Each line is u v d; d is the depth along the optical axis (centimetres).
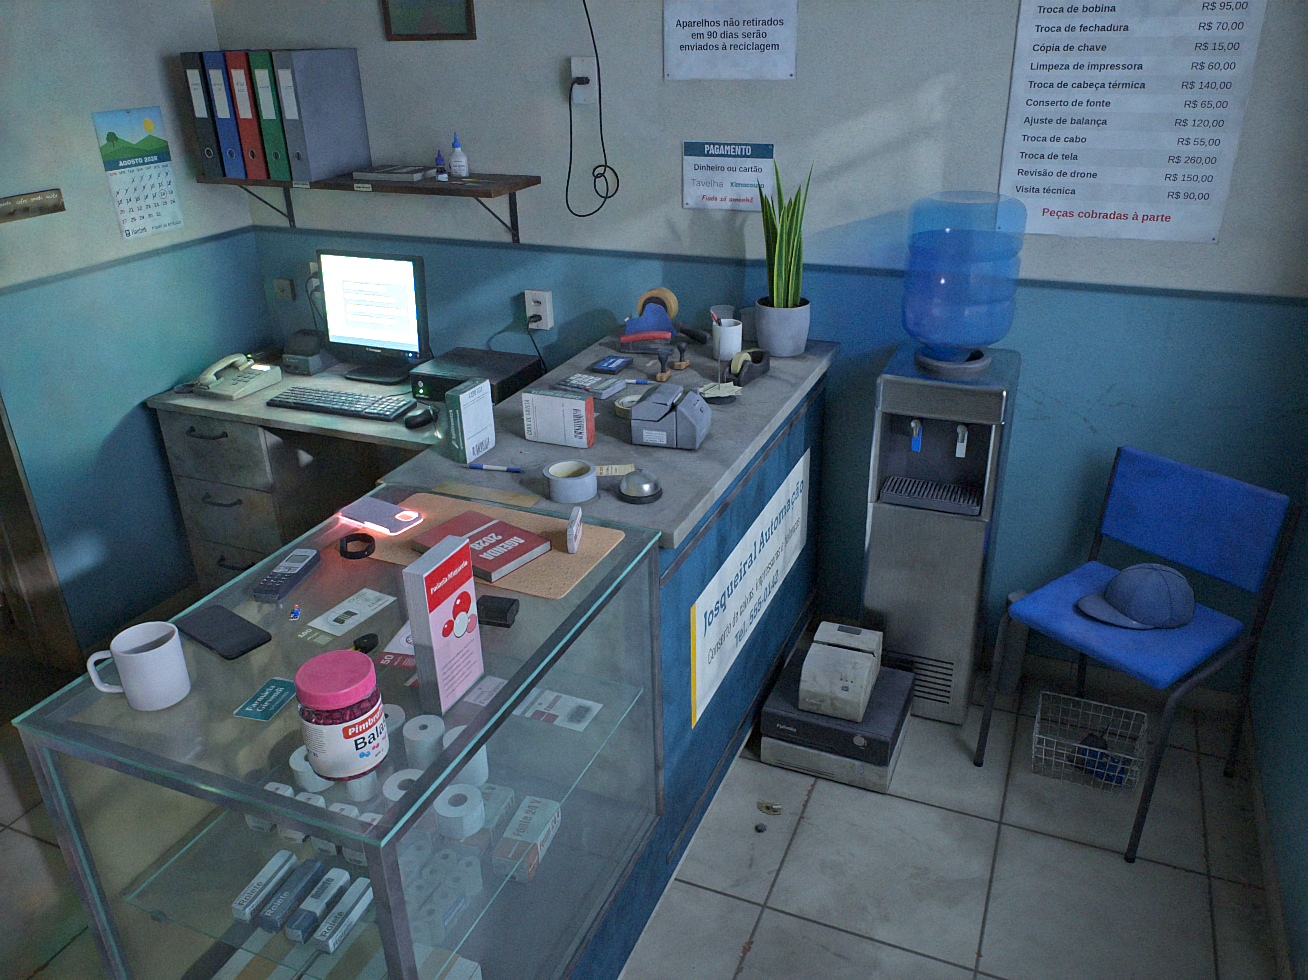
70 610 300.4
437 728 170.6
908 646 271.3
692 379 253.8
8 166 264.3
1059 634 232.3
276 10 306.7
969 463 255.8
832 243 269.7
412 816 119.3
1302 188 224.5
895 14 242.1
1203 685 278.6
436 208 312.7
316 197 328.5
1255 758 253.2
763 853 236.9
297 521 316.7
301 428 287.7
